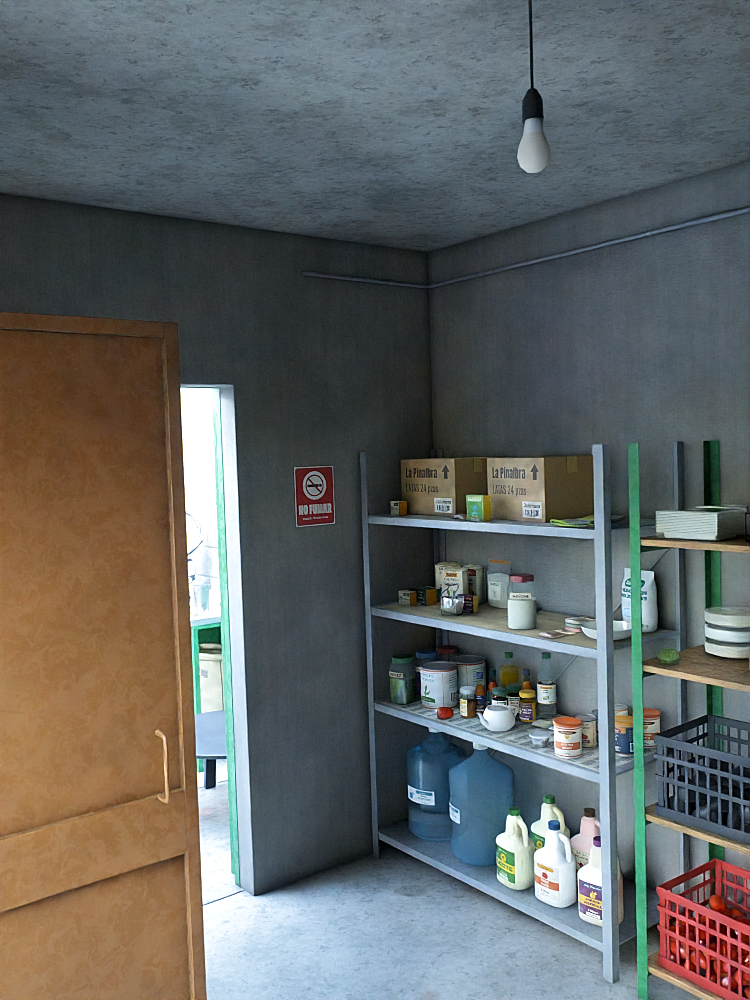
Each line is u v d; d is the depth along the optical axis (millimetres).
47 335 1826
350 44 2059
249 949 3373
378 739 4155
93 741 1902
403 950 3332
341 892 3785
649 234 3305
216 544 6048
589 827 3498
